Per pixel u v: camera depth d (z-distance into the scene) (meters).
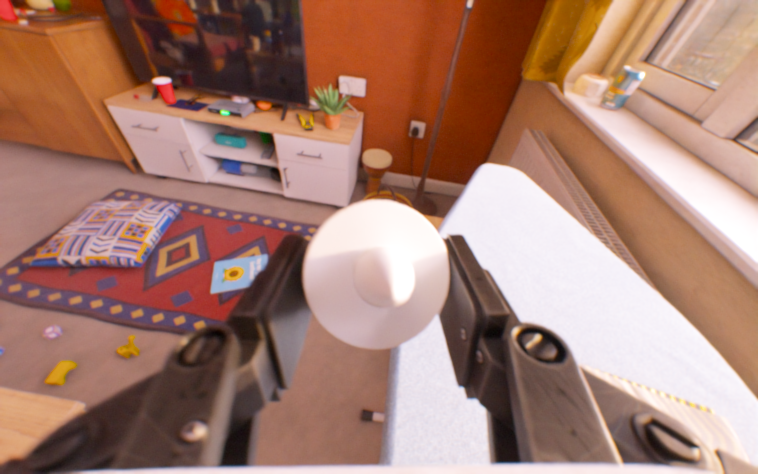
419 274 0.082
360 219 0.080
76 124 1.480
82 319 1.087
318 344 1.118
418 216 0.083
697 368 0.289
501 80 1.459
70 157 1.819
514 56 1.378
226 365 0.051
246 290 0.078
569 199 0.746
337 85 1.586
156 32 1.312
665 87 0.798
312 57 1.502
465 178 1.897
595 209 0.720
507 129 1.528
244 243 1.448
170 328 1.089
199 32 1.287
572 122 0.949
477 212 0.443
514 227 0.425
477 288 0.067
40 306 1.095
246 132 1.782
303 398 0.976
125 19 1.291
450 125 1.659
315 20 1.384
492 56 1.390
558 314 0.319
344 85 1.526
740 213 0.493
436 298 0.082
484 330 0.062
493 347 0.061
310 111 1.578
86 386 0.931
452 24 1.323
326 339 1.137
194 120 1.504
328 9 1.346
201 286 1.241
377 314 0.079
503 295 0.076
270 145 1.662
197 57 1.366
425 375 0.254
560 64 0.920
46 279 1.183
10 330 1.030
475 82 1.481
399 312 0.080
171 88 1.415
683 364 0.291
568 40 0.953
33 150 1.829
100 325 1.078
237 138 1.586
